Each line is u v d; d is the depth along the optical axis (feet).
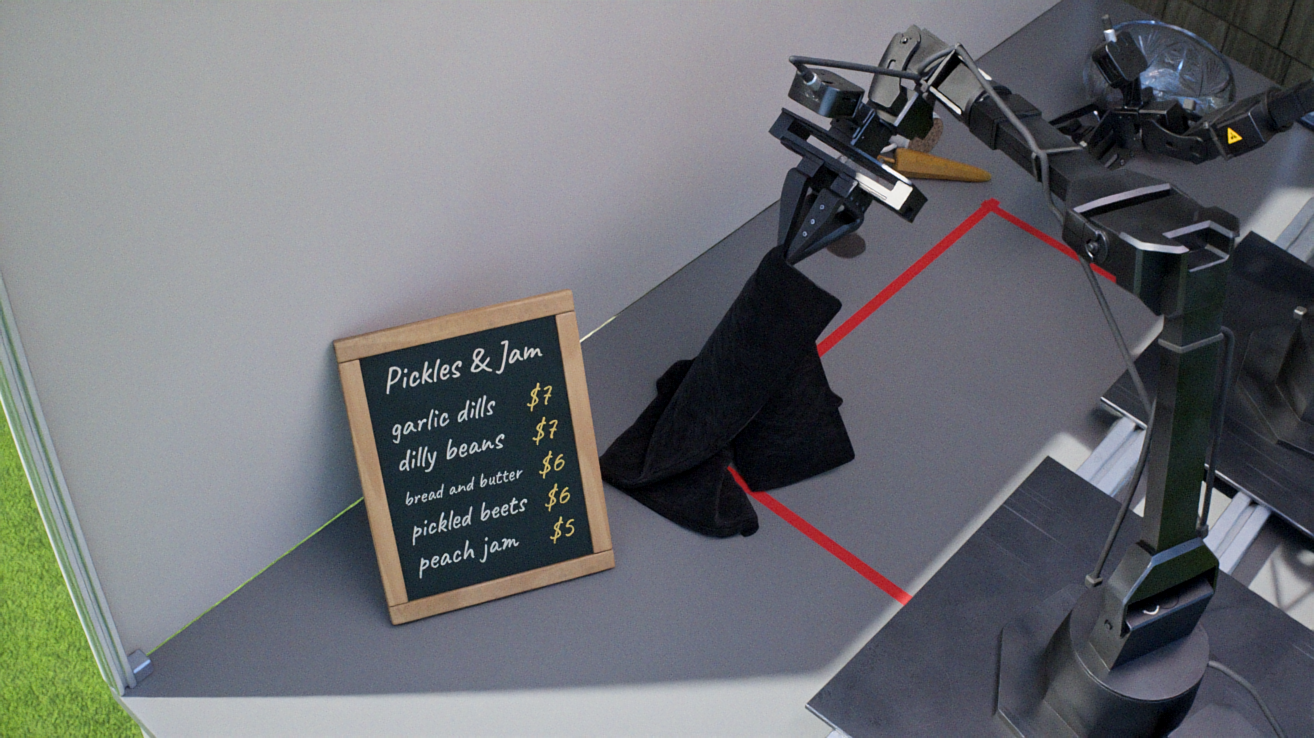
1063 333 5.366
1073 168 3.700
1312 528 4.600
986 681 4.149
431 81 3.858
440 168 4.084
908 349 5.254
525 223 4.543
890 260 5.568
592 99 4.462
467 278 4.463
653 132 4.821
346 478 4.524
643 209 5.031
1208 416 3.564
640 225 5.072
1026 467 4.913
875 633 4.427
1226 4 8.456
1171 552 3.708
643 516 4.676
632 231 5.053
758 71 5.123
